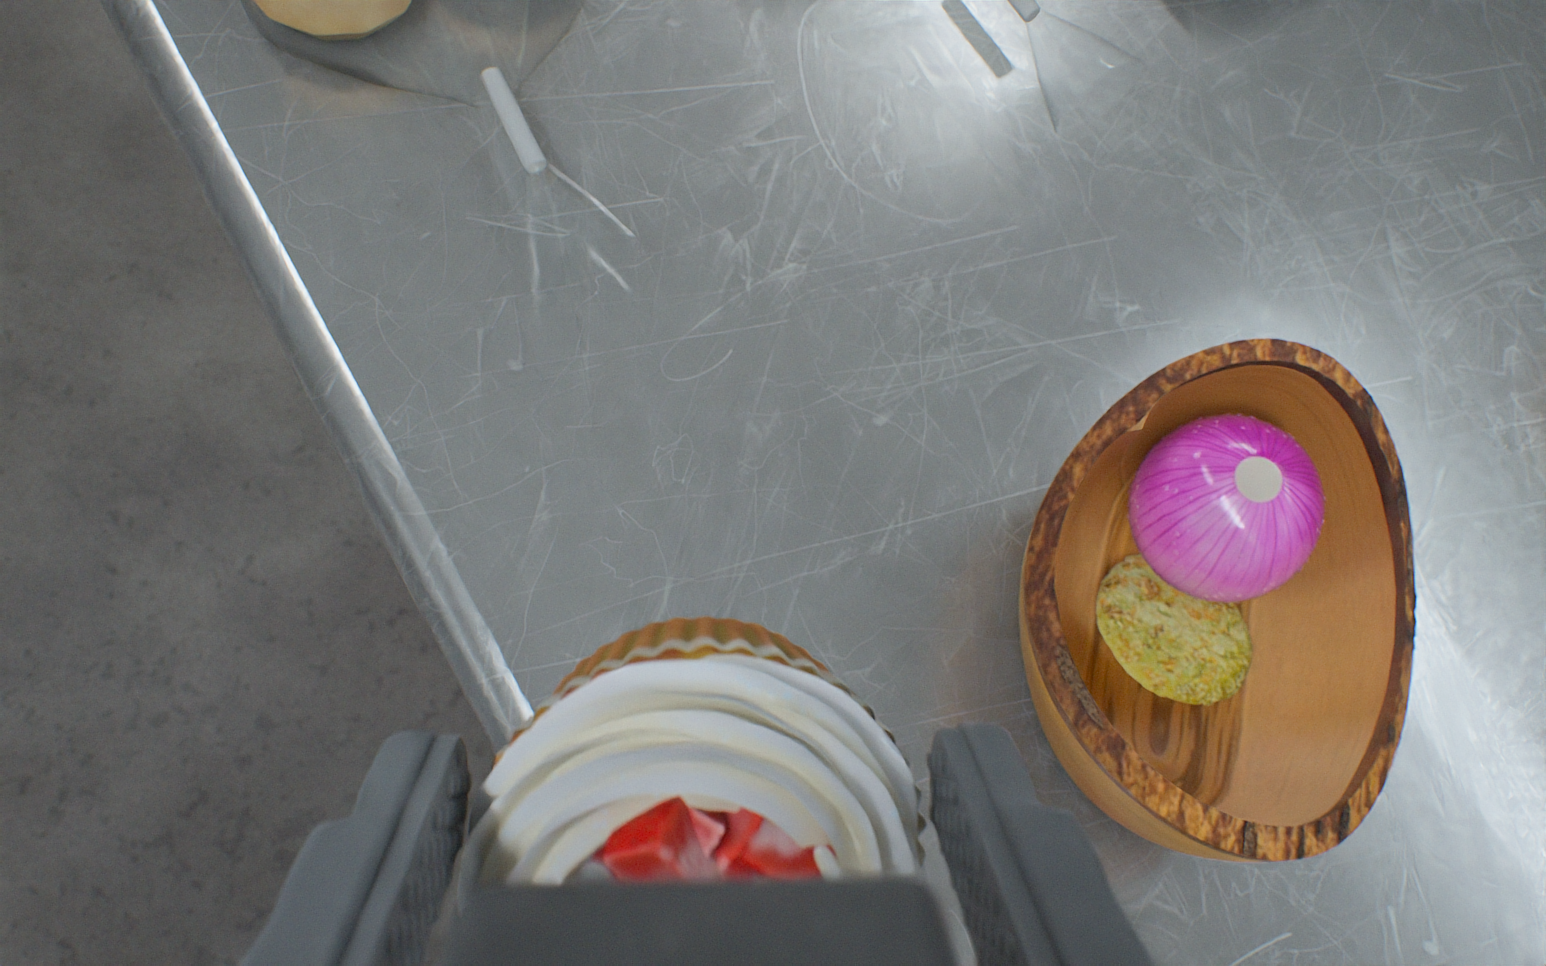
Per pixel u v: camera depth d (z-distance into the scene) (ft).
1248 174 2.166
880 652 1.767
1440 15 2.373
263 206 1.832
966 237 2.023
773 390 1.874
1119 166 2.124
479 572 1.707
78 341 4.705
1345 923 1.751
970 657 1.787
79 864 4.125
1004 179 2.074
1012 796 0.547
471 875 0.580
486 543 1.722
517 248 1.880
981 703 1.767
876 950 0.252
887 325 1.944
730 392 1.861
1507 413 2.090
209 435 4.671
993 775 0.564
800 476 1.835
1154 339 2.020
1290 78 2.256
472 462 1.757
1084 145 2.126
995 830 0.523
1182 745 1.753
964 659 1.784
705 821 0.558
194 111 1.869
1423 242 2.182
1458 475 2.032
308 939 0.442
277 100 1.894
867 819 0.562
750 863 0.558
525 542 1.732
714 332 1.889
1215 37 2.258
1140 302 2.039
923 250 2.001
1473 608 1.955
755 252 1.947
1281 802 1.618
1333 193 2.184
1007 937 0.464
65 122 4.990
